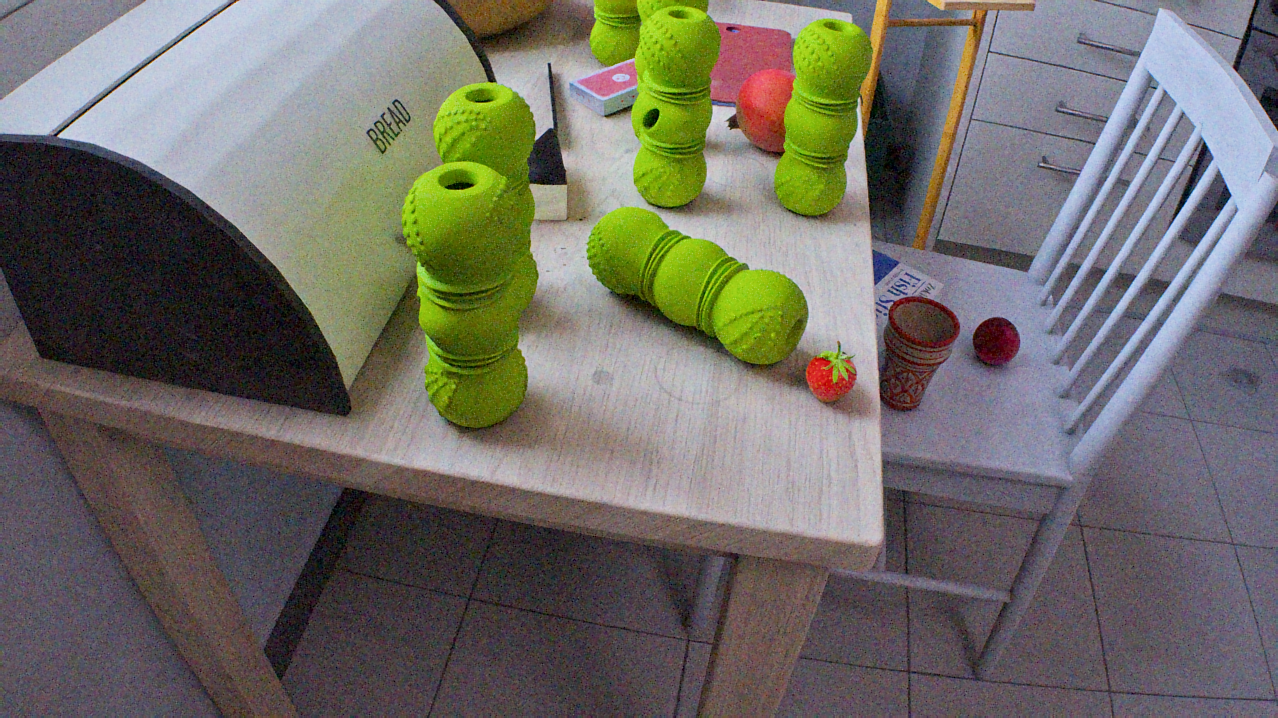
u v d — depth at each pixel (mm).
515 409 540
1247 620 1277
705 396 575
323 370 518
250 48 563
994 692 1195
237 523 1022
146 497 682
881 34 1268
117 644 787
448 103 521
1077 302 1915
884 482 990
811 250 708
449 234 436
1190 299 750
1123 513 1459
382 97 623
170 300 501
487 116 511
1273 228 1523
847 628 1278
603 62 958
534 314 629
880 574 1107
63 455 639
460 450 529
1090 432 888
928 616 1296
